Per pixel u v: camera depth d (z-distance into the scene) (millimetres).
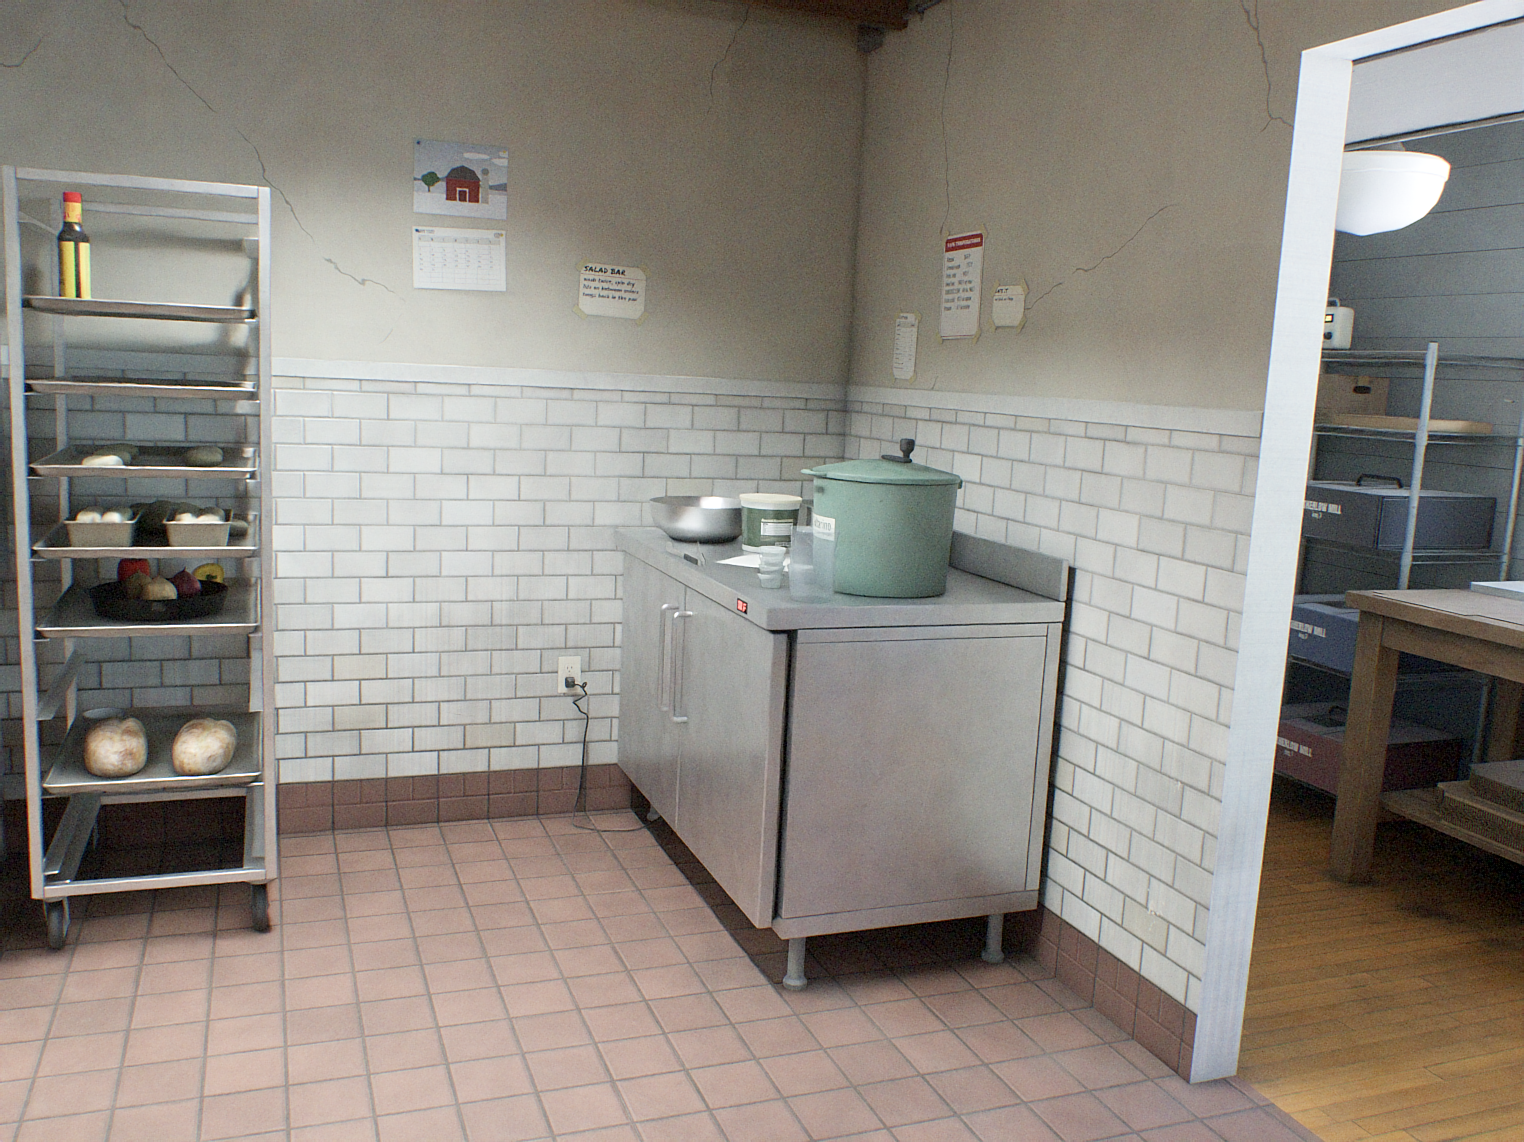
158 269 3422
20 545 2763
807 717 2830
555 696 4009
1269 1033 2887
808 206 4040
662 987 2966
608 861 3705
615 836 3905
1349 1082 2692
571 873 3603
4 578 3412
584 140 3763
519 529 3883
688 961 3103
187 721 3488
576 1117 2434
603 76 3752
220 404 3531
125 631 2873
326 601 3718
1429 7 2079
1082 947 3009
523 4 3640
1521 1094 2673
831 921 2938
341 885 3439
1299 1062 2765
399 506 3747
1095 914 2961
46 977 2854
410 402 3710
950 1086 2607
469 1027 2742
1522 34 2151
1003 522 3315
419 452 3742
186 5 3343
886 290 3924
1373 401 4435
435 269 3672
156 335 3447
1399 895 3739
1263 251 2439
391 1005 2817
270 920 3205
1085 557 2984
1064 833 3074
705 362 4005
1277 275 2406
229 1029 2680
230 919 3198
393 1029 2717
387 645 3800
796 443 4157
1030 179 3180
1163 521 2723
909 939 3288
